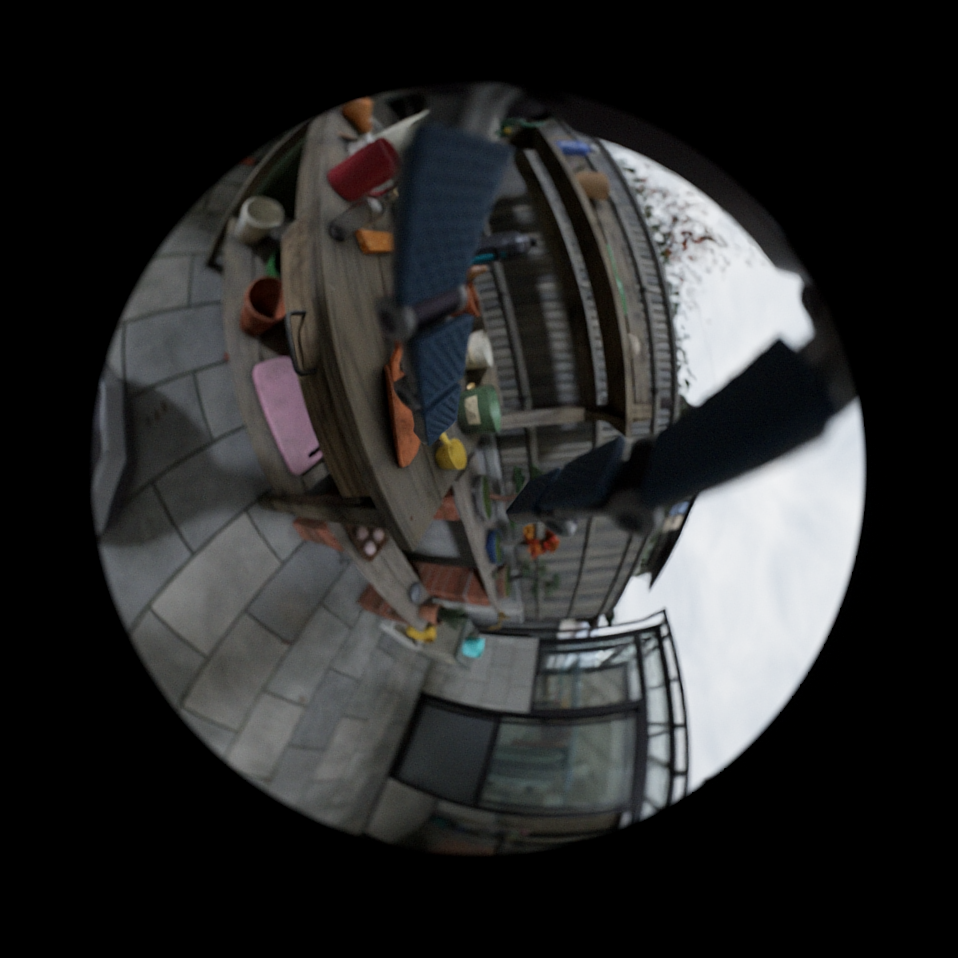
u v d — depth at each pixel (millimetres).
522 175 227
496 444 992
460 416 523
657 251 349
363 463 246
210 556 300
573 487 63
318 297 150
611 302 357
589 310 619
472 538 728
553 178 209
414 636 1248
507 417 676
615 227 277
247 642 306
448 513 708
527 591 1506
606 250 270
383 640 1080
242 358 312
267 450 441
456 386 96
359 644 882
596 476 53
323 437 283
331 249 128
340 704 536
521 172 219
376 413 256
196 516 277
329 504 367
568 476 72
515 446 976
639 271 441
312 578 751
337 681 614
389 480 276
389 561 810
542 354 763
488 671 1370
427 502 368
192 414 265
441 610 969
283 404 473
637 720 520
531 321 702
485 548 815
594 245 286
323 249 118
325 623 728
